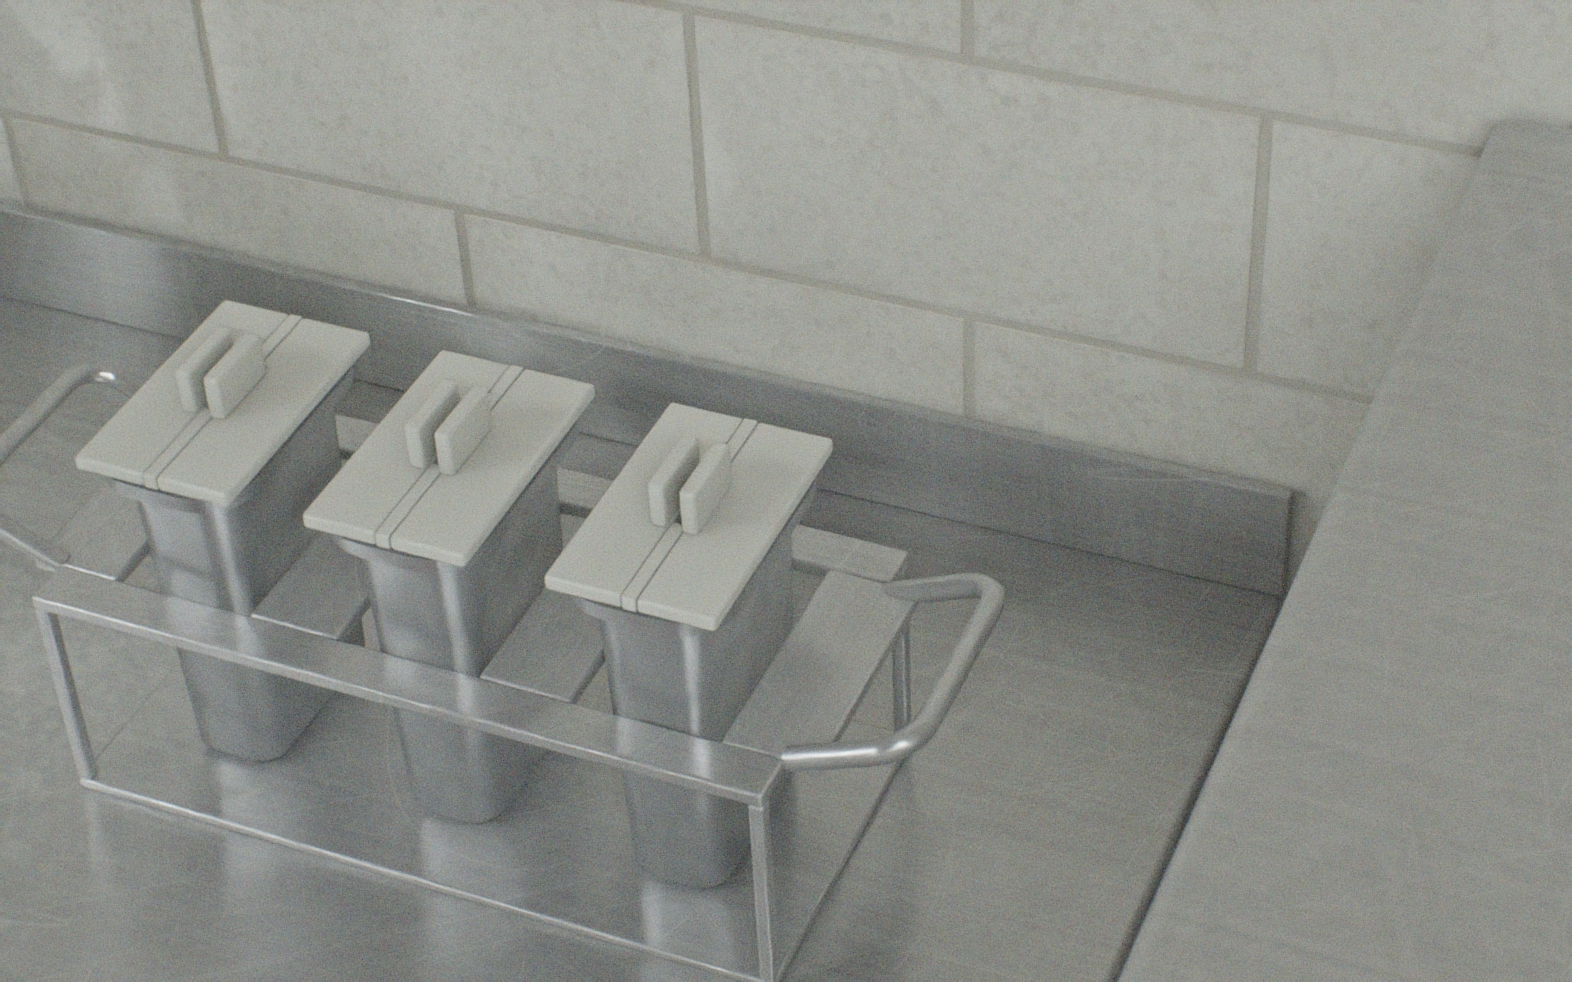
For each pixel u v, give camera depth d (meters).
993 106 0.750
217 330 0.719
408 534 0.675
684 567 0.662
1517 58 0.684
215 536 0.710
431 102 0.824
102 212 0.903
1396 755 0.526
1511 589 0.559
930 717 0.658
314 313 0.884
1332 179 0.723
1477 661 0.544
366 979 0.709
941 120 0.759
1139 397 0.787
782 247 0.805
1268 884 0.503
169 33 0.848
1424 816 0.514
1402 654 0.546
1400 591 0.560
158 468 0.698
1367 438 0.597
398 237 0.860
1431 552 0.568
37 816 0.756
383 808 0.749
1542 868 0.504
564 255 0.838
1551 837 0.509
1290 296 0.749
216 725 0.756
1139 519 0.804
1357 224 0.728
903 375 0.815
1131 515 0.805
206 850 0.744
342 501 0.685
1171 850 0.733
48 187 0.906
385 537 0.675
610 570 0.663
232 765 0.763
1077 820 0.740
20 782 0.766
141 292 0.908
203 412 0.714
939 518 0.833
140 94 0.867
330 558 0.730
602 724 0.680
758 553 0.666
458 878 0.729
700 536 0.670
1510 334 0.621
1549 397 0.604
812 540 0.728
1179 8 0.712
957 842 0.736
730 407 0.840
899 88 0.758
